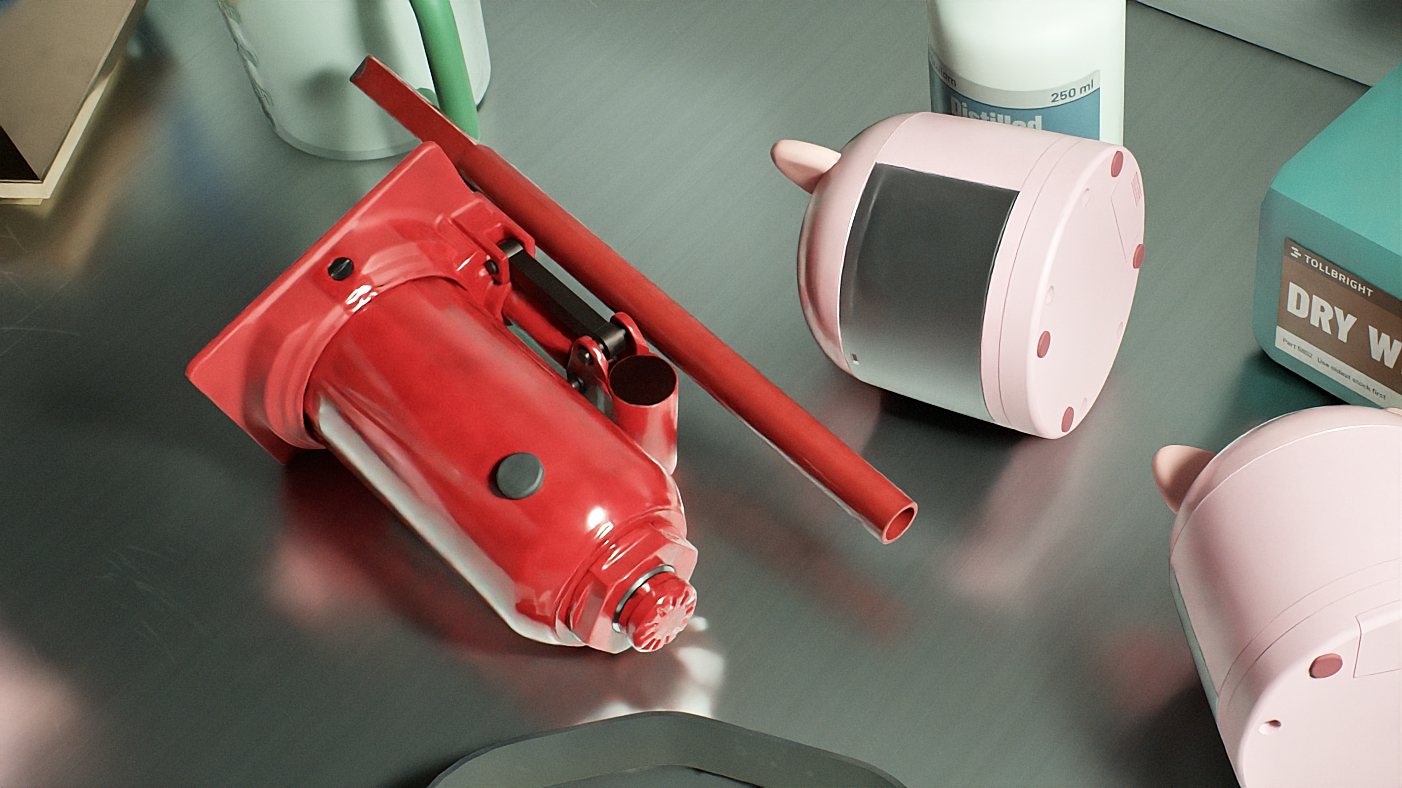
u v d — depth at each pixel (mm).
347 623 646
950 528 655
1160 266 723
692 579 648
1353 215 629
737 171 768
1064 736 603
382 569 659
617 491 600
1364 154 643
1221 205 741
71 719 629
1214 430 674
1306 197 637
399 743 616
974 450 675
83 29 799
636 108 795
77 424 707
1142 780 592
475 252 662
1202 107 775
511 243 670
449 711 622
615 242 748
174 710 629
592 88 804
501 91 806
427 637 640
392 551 663
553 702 622
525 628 607
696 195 761
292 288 636
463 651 636
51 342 733
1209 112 773
